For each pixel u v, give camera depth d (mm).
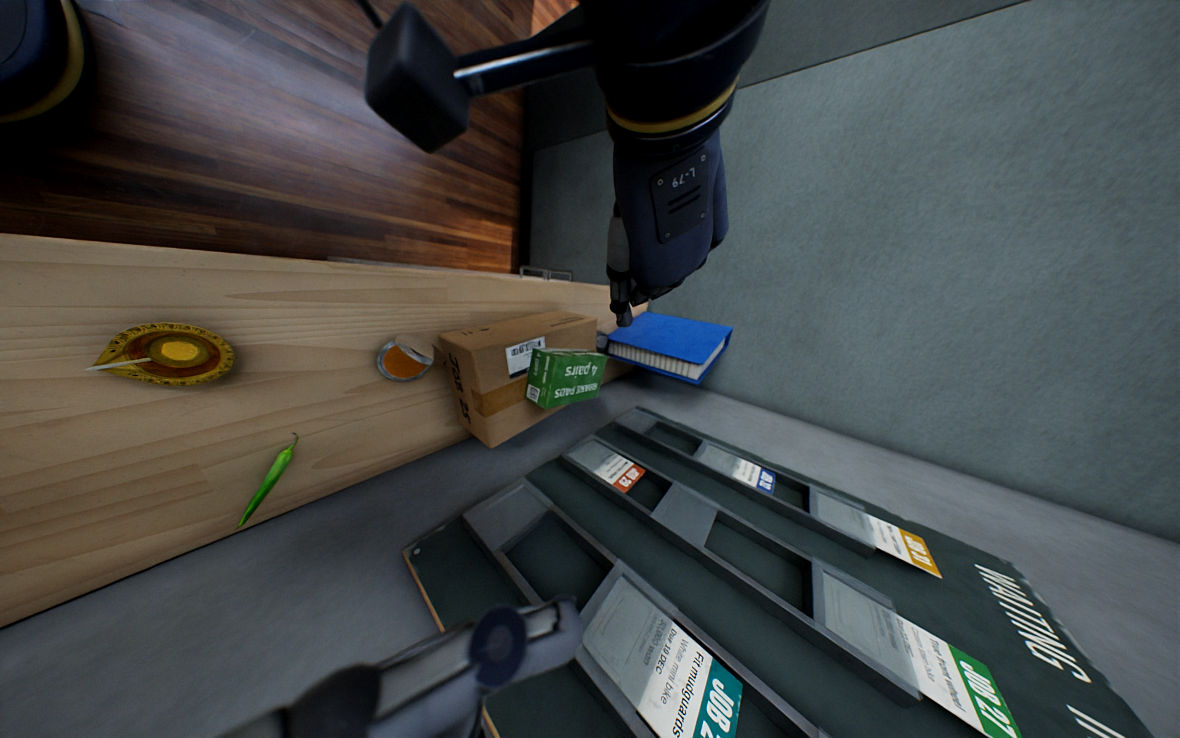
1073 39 449
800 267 742
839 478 568
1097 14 434
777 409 858
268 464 329
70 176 575
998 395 580
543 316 567
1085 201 474
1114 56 433
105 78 568
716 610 292
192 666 225
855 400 732
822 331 743
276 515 353
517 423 486
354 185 905
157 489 271
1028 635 301
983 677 247
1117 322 480
